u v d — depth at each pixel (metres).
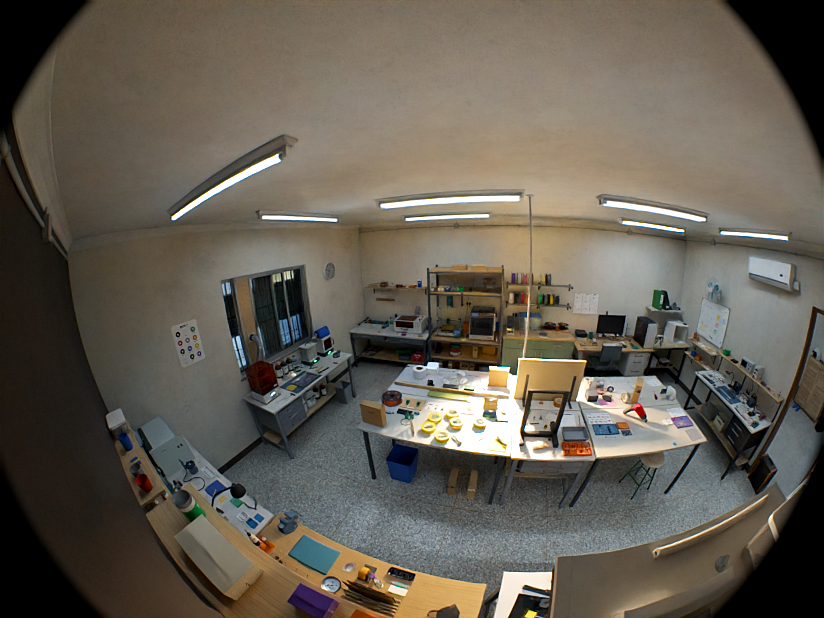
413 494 2.015
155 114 0.281
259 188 1.235
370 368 4.745
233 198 1.311
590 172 1.022
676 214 1.199
